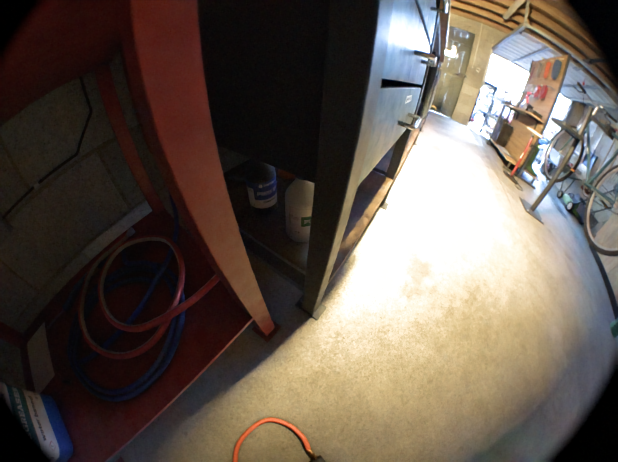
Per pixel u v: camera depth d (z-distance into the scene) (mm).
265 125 252
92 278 307
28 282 177
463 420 241
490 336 407
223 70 225
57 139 196
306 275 367
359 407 330
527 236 746
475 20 1408
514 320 422
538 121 996
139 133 393
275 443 263
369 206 607
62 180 244
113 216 420
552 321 353
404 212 832
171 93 72
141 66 51
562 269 535
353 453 240
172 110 77
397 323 489
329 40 106
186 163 101
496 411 219
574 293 395
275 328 478
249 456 230
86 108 230
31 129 122
